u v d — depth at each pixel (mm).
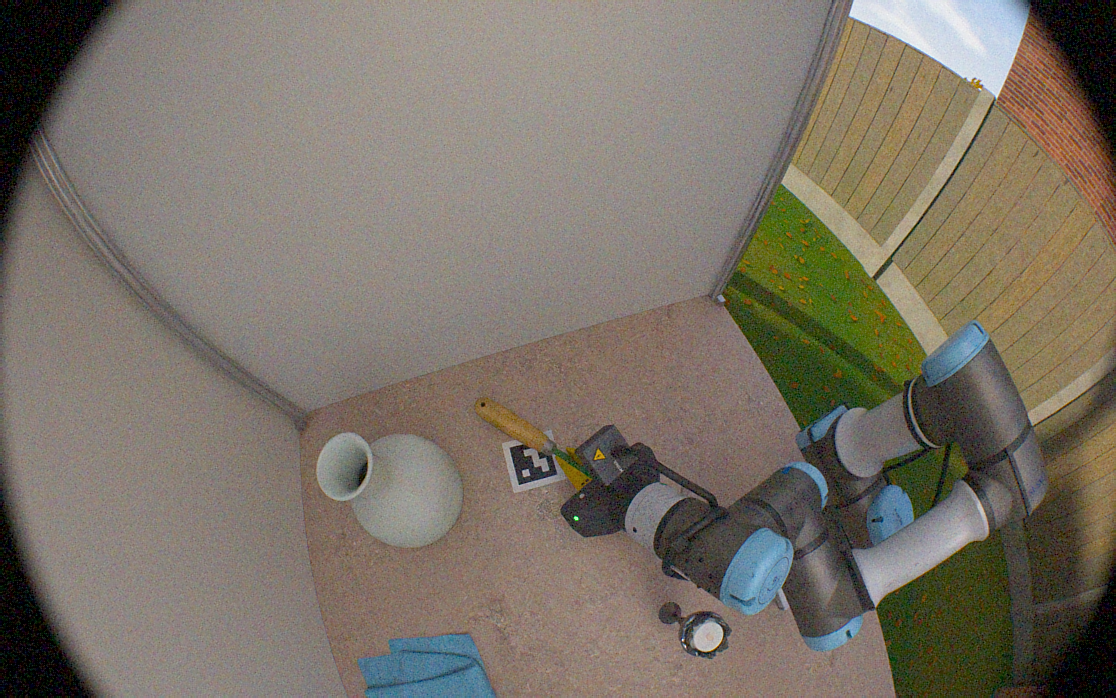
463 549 447
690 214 475
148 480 156
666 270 584
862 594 160
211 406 300
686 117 322
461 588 416
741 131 354
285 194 233
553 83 253
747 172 425
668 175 396
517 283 484
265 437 411
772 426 558
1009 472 93
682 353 633
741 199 475
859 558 182
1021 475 82
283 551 352
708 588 187
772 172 426
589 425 556
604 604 413
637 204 427
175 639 95
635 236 482
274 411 456
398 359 527
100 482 86
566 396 582
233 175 183
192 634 121
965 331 138
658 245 517
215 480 270
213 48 81
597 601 415
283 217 250
